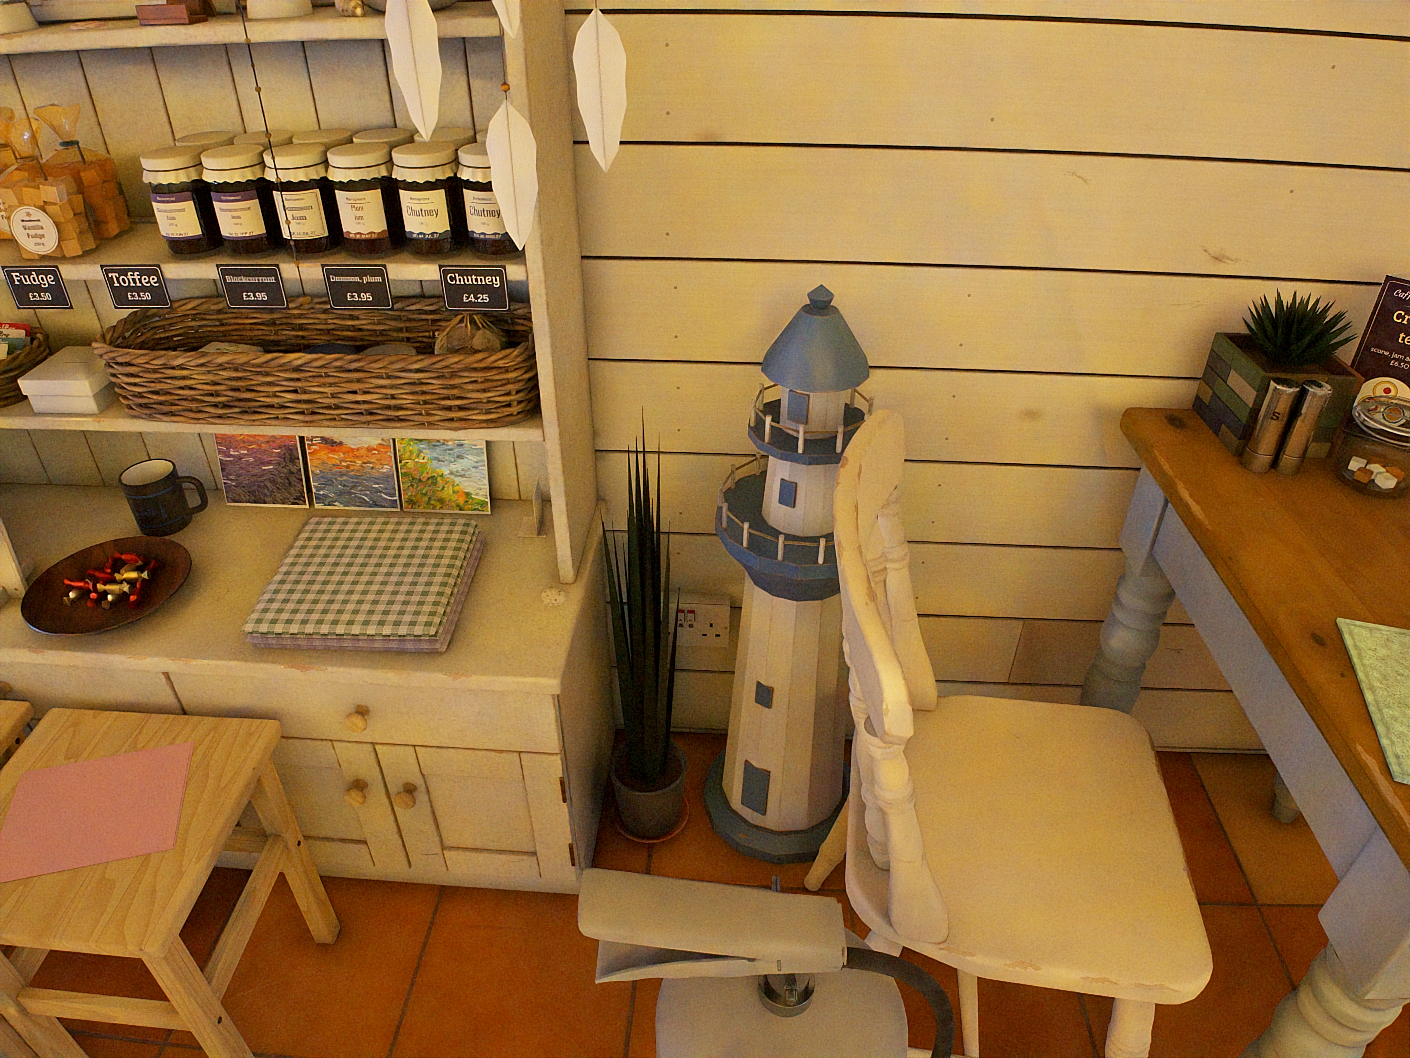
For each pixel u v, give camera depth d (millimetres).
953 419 1351
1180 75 1066
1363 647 825
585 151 1168
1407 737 733
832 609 1299
